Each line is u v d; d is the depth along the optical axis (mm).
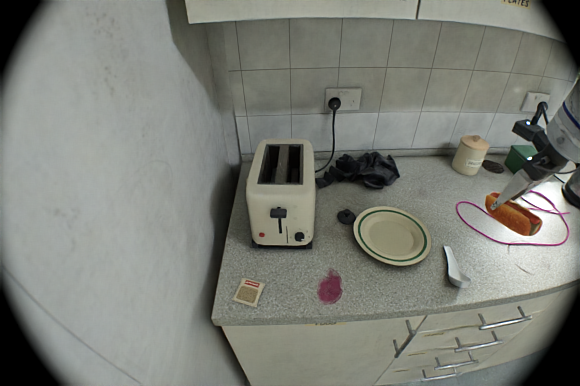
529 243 656
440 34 746
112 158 324
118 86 336
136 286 364
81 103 267
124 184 350
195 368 558
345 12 457
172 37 509
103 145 307
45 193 218
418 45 767
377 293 579
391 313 550
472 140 875
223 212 898
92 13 273
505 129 948
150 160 424
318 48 771
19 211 188
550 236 673
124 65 348
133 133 375
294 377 899
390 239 692
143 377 351
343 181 896
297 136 950
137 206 381
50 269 217
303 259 656
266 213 589
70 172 252
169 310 462
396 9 453
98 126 297
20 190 190
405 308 549
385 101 878
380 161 876
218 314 549
